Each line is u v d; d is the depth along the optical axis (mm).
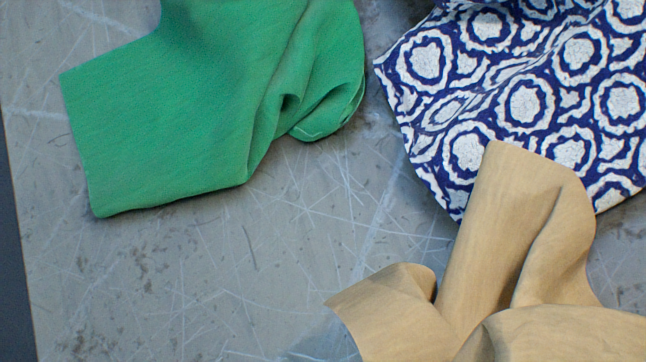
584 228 635
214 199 736
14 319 1709
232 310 708
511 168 644
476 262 639
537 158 648
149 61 775
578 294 651
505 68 708
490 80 708
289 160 734
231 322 706
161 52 775
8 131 783
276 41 733
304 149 735
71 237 747
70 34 799
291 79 725
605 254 674
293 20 741
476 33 714
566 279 643
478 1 701
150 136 753
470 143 687
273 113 725
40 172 768
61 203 757
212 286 716
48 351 724
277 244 717
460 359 592
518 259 650
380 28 752
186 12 751
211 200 736
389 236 704
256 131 732
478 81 710
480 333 588
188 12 749
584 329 573
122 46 786
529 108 681
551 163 646
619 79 678
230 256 721
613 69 678
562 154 683
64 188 760
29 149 775
